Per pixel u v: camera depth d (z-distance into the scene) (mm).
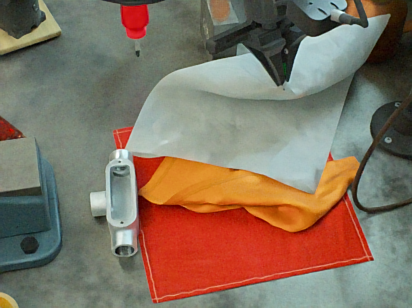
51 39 1208
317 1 908
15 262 973
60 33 1204
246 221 1030
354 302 969
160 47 1204
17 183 943
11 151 970
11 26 1178
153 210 1036
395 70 1188
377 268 997
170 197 1040
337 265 996
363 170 1082
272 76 1031
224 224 1027
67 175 1066
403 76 1182
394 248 1014
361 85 1170
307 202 1022
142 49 1201
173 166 1070
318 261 999
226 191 1024
